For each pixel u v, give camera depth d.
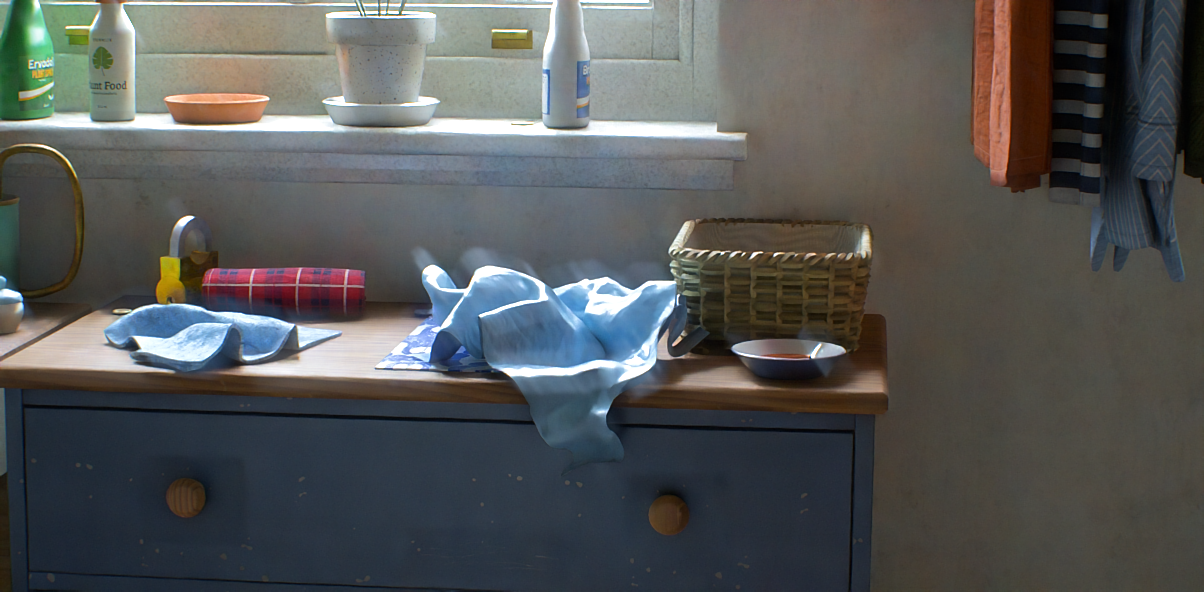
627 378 2.393
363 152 2.836
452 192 2.870
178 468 2.467
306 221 2.891
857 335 2.588
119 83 2.896
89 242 2.919
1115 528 2.855
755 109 2.824
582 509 2.435
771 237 2.776
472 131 2.824
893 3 2.792
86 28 3.005
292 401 2.447
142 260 2.916
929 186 2.818
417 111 2.863
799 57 2.811
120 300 2.859
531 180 2.850
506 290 2.480
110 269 2.921
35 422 2.474
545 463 2.432
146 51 3.029
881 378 2.444
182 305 2.573
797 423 2.404
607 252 2.863
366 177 2.867
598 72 2.965
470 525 2.448
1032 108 2.295
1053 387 2.838
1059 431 2.845
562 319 2.461
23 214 2.921
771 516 2.419
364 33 2.834
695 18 2.945
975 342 2.839
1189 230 2.798
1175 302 2.811
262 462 2.458
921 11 2.791
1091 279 2.817
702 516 2.425
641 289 2.480
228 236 2.902
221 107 2.868
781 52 2.812
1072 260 2.815
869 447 2.400
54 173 2.902
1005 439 2.852
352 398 2.429
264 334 2.516
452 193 2.870
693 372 2.464
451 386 2.415
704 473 2.418
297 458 2.454
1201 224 2.796
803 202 2.834
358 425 2.443
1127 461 2.843
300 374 2.434
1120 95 2.522
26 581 2.500
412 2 2.996
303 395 2.432
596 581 2.444
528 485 2.436
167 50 3.026
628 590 2.442
